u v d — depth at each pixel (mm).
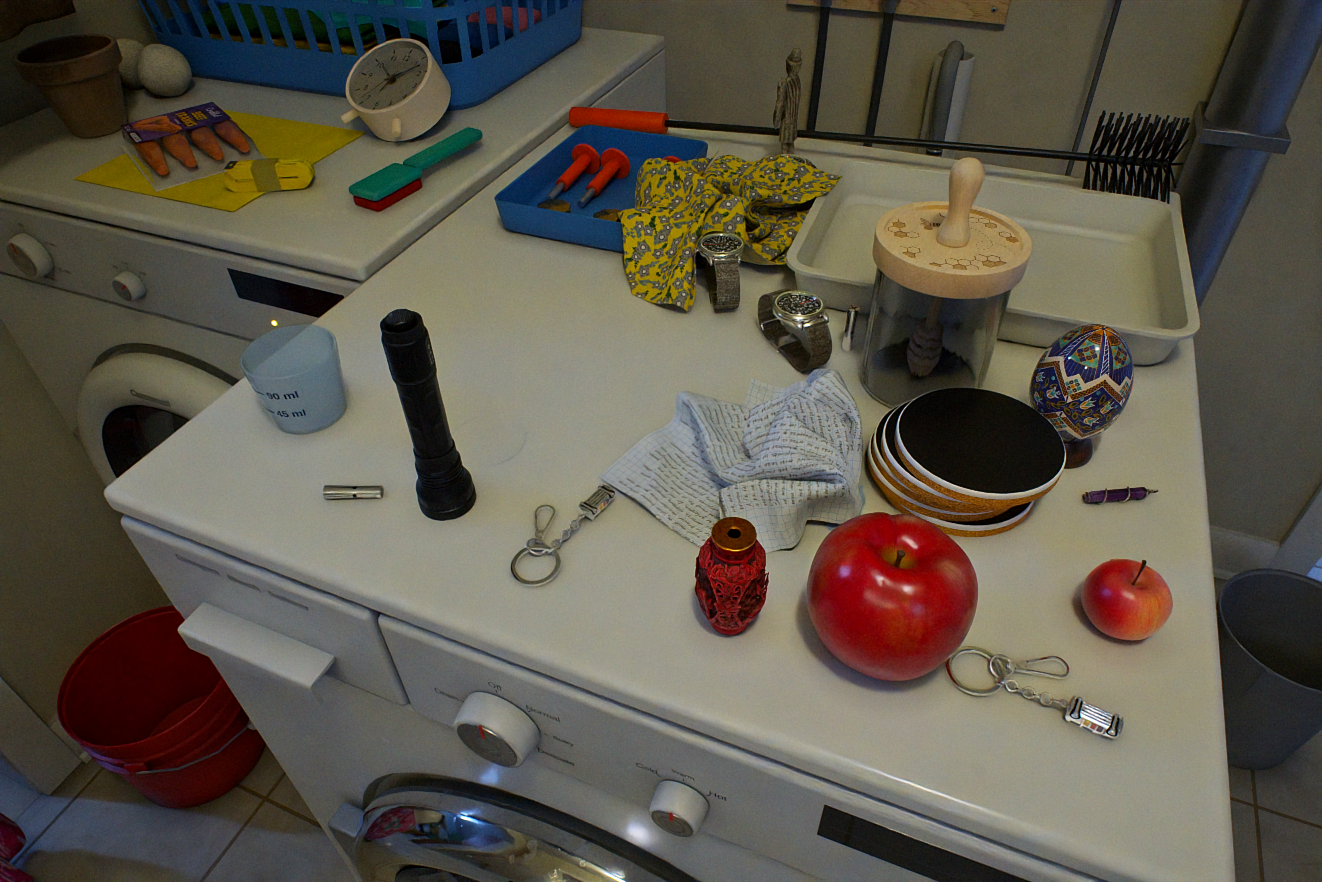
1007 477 487
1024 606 476
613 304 720
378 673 559
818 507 512
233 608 591
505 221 809
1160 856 372
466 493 533
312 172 903
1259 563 1657
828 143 964
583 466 570
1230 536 1652
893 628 395
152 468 578
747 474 514
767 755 429
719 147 961
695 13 1446
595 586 494
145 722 1480
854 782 412
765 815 467
